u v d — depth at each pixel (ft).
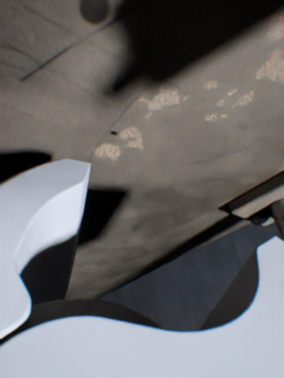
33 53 0.363
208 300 1.318
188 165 0.617
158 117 0.486
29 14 0.326
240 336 0.184
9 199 0.242
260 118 0.526
